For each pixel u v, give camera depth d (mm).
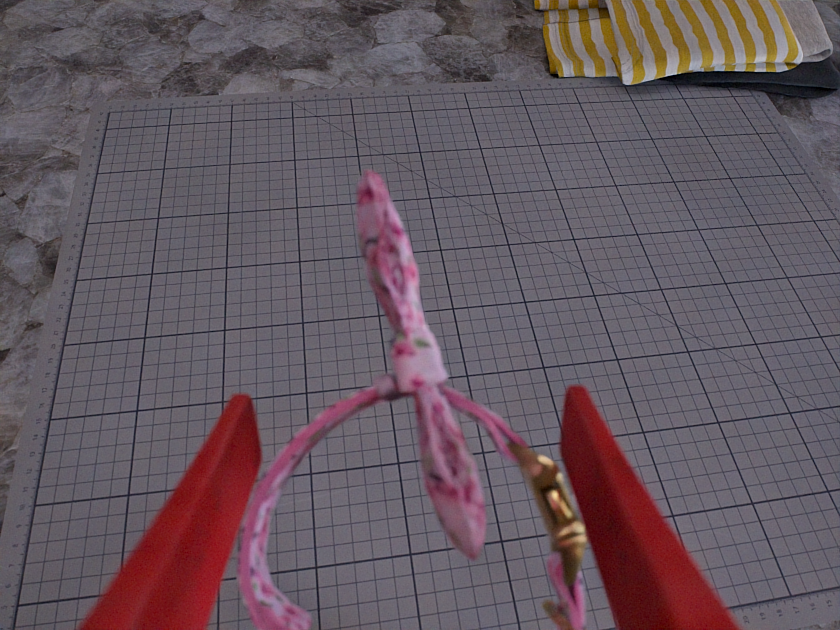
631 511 78
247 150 459
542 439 346
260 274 398
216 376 356
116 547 302
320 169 452
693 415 358
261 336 372
